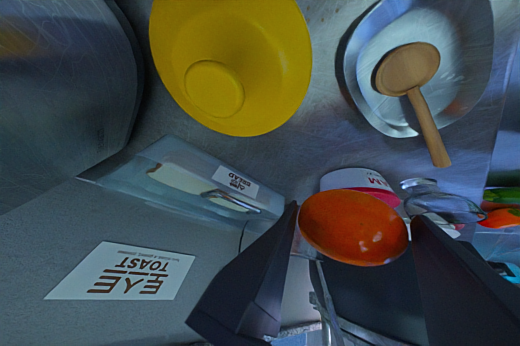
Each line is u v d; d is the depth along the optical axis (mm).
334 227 73
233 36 59
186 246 372
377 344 221
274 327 84
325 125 146
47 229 243
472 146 137
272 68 67
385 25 80
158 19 61
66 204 268
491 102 104
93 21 80
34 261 224
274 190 308
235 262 64
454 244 56
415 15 75
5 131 76
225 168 233
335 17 82
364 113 120
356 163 187
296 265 623
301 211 98
